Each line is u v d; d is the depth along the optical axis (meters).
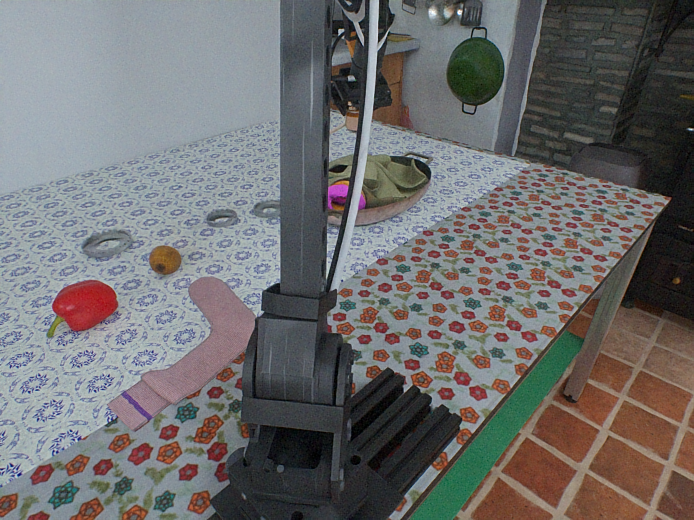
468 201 1.057
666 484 1.226
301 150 0.330
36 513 0.472
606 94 1.889
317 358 0.357
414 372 0.625
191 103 1.395
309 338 0.352
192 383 0.609
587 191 1.100
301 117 0.325
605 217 0.989
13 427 0.556
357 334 0.691
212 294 0.769
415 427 0.552
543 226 0.960
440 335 0.686
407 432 0.537
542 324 0.703
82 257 0.879
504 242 0.908
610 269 0.824
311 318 0.352
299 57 0.316
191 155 1.339
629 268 1.147
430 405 0.578
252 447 0.380
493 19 1.861
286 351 0.353
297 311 0.353
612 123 1.916
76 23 1.106
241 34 1.425
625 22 1.745
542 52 1.997
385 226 0.963
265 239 0.925
